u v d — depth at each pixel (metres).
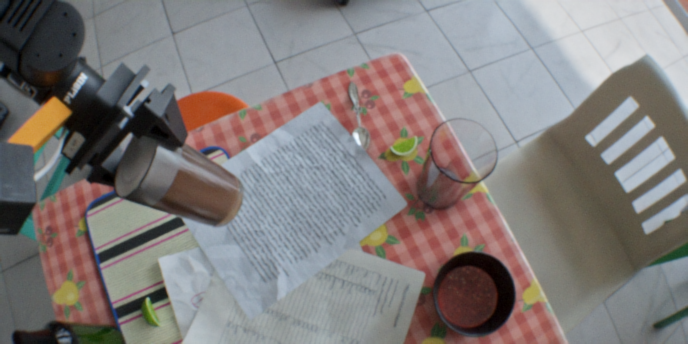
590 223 0.981
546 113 1.587
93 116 0.324
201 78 1.599
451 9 1.756
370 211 0.649
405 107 0.714
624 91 0.779
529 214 0.987
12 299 1.259
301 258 0.619
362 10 1.734
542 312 0.598
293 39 1.671
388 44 1.674
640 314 1.307
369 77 0.733
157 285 0.596
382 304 0.600
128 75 0.356
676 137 0.713
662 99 0.712
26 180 0.247
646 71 0.716
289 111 0.706
